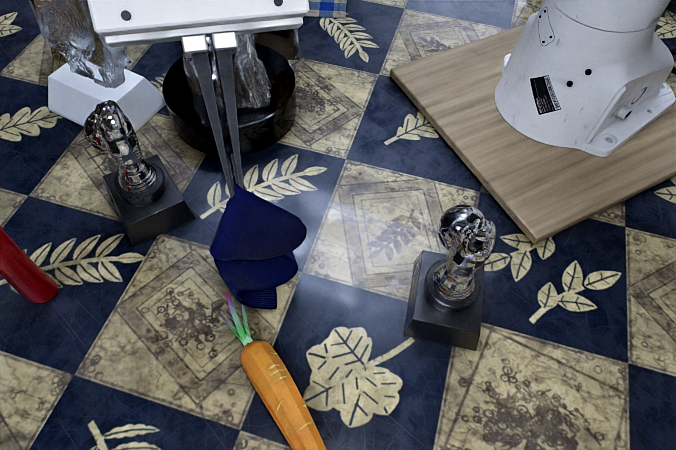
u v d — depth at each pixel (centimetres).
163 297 48.9
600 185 56.2
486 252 36.0
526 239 53.6
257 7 34.4
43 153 58.6
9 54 68.2
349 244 52.7
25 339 46.2
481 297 46.3
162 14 33.1
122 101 57.8
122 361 45.3
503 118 61.7
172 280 49.9
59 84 59.0
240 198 38.9
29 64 67.1
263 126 56.9
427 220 54.6
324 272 50.8
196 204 55.1
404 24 73.9
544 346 47.0
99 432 41.9
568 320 48.5
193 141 58.3
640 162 58.2
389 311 48.6
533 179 56.5
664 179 57.7
